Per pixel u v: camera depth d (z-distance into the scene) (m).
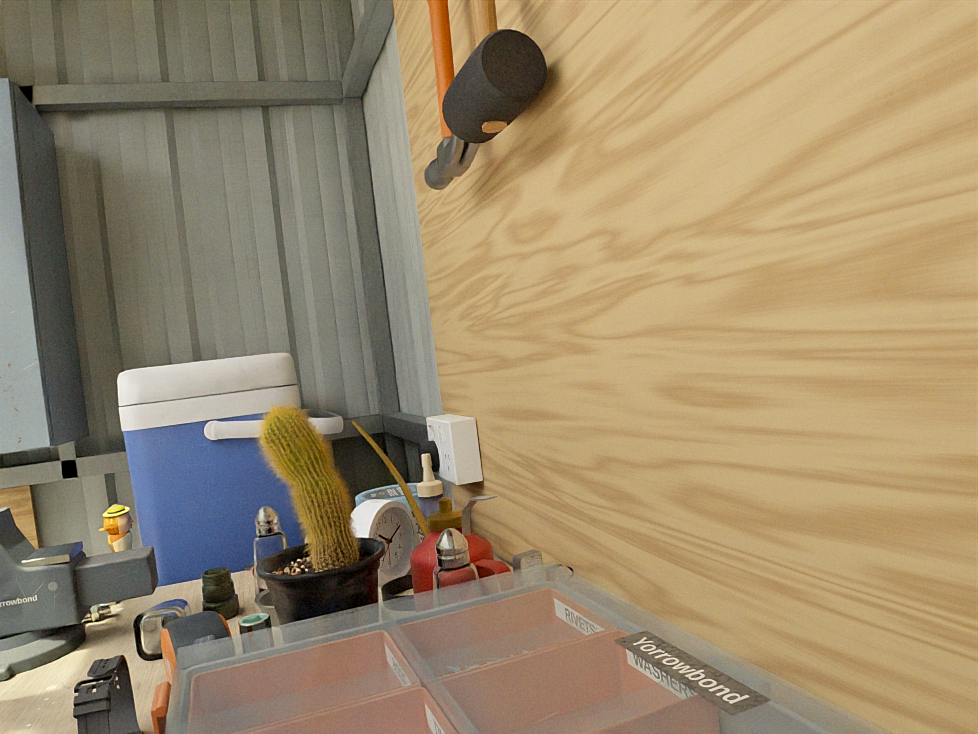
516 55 0.522
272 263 1.515
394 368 1.565
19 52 1.360
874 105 0.284
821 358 0.331
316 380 1.554
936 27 0.253
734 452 0.401
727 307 0.392
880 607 0.313
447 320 0.925
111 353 1.421
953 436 0.270
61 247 1.310
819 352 0.331
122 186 1.422
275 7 1.533
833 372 0.325
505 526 0.805
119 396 0.988
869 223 0.295
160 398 0.988
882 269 0.292
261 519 0.762
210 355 1.484
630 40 0.447
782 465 0.365
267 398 1.034
